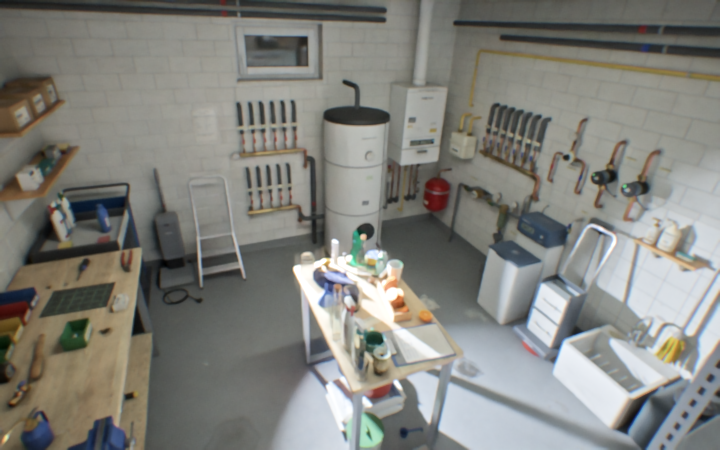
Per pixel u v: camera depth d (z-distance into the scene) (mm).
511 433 2389
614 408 2382
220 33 3122
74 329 1821
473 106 3867
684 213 2298
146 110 3160
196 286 3573
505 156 3471
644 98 2404
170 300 3377
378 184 3659
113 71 2955
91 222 2818
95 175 3226
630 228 2607
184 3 2891
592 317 2981
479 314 3365
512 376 2779
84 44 2814
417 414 2482
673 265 2396
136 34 2909
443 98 3815
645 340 2629
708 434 970
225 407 2479
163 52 3027
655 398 2201
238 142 3572
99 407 1484
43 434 1316
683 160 2261
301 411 2473
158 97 3152
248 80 3408
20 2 2538
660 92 2317
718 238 2162
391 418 2451
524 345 3035
